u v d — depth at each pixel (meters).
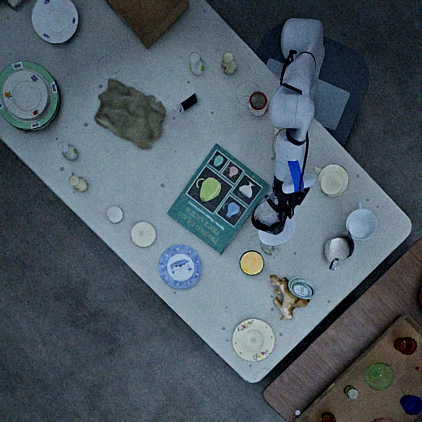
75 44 1.538
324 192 1.548
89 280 2.368
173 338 2.400
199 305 1.643
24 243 2.349
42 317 2.397
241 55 1.534
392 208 1.590
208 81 1.546
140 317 2.389
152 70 1.545
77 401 2.452
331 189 1.579
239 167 1.555
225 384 2.427
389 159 2.269
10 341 2.416
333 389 1.602
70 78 1.552
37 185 2.312
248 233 1.608
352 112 1.964
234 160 1.552
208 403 2.442
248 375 1.673
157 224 1.609
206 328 1.653
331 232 1.603
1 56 1.546
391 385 1.665
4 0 1.524
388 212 1.591
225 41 1.529
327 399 1.675
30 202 2.323
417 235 2.313
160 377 2.428
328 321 2.376
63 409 2.458
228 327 1.651
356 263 1.615
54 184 1.597
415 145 2.258
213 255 1.620
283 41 1.273
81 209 1.607
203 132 1.567
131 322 2.393
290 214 1.422
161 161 1.582
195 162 1.580
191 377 2.425
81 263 2.358
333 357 1.659
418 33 2.193
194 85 1.549
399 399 1.671
